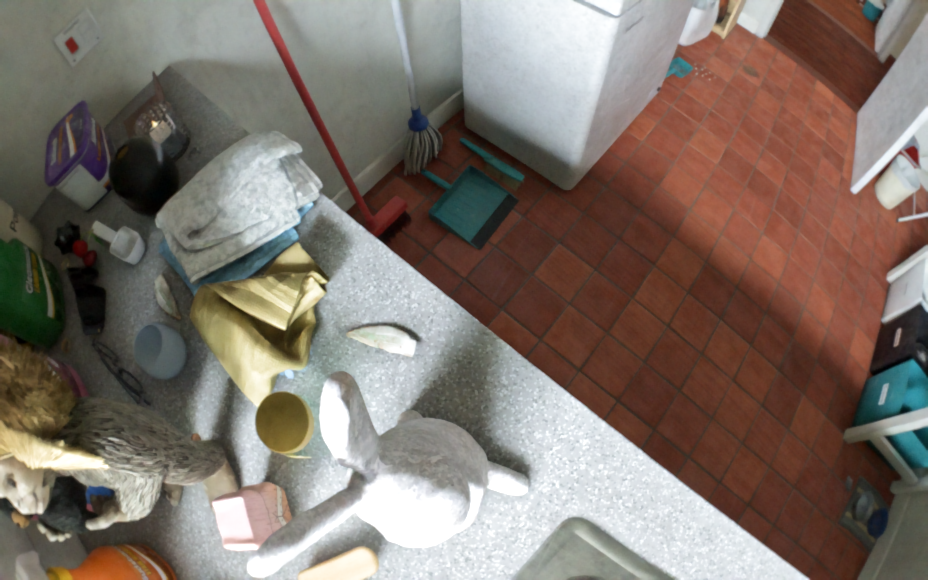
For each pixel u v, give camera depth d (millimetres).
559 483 415
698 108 1776
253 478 416
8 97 378
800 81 1920
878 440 1061
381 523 211
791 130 1758
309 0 860
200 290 408
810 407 1284
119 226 537
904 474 1004
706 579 366
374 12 1052
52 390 193
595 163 1648
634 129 1715
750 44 2013
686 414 1305
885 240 1535
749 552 372
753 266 1489
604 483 413
